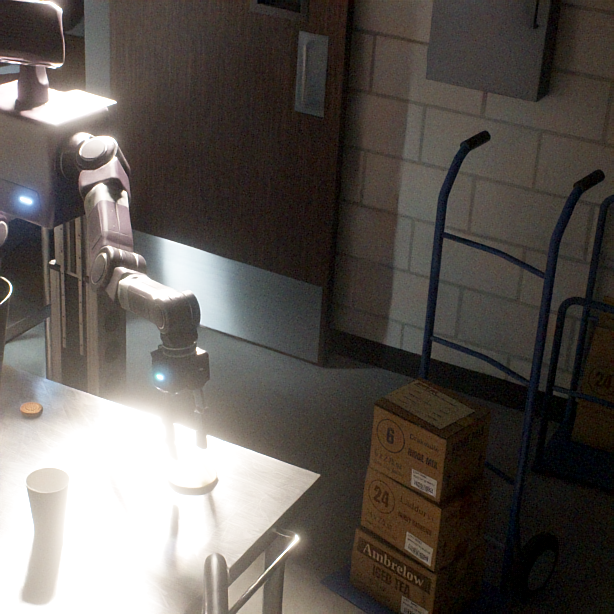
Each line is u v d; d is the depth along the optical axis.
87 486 2.527
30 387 2.836
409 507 3.484
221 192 4.757
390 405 3.447
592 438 4.393
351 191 4.636
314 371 4.803
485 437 3.476
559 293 4.403
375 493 3.569
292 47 4.391
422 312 4.683
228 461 2.630
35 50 2.866
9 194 3.044
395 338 4.776
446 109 4.351
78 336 3.376
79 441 2.662
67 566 2.311
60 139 2.915
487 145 4.328
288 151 4.549
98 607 2.220
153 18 4.632
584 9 4.014
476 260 4.504
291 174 4.577
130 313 5.119
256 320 4.888
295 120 4.489
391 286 4.703
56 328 3.415
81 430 2.699
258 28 4.431
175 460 2.521
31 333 4.931
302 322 4.783
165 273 5.029
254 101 4.545
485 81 4.131
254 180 4.665
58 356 3.449
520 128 4.252
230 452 2.659
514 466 4.327
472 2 4.056
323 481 4.186
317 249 4.636
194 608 2.248
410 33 4.309
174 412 4.498
